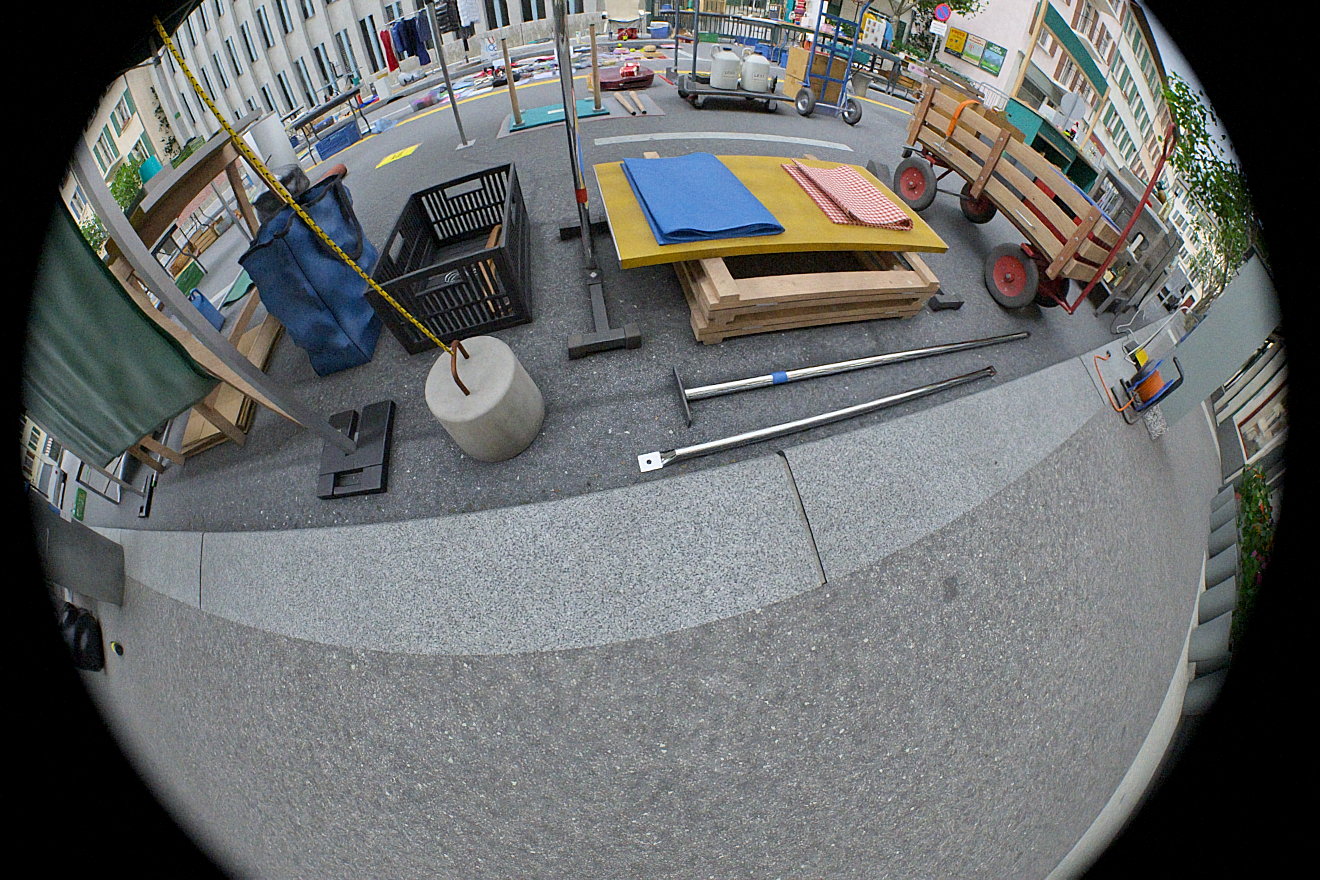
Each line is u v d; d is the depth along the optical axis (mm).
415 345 767
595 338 754
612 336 757
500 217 992
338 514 583
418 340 760
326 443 635
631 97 1833
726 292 661
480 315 764
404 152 1663
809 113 1781
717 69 1515
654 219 733
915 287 736
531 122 1601
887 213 777
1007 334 844
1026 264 760
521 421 622
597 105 1613
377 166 1605
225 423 559
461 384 522
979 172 789
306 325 599
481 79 2812
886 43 3385
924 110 875
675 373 728
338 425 659
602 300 809
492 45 3506
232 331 575
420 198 825
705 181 818
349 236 643
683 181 818
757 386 728
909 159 1075
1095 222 398
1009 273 851
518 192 888
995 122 683
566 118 512
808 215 778
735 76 1545
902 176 1168
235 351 309
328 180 567
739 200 747
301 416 473
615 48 3391
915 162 1051
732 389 718
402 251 763
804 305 729
